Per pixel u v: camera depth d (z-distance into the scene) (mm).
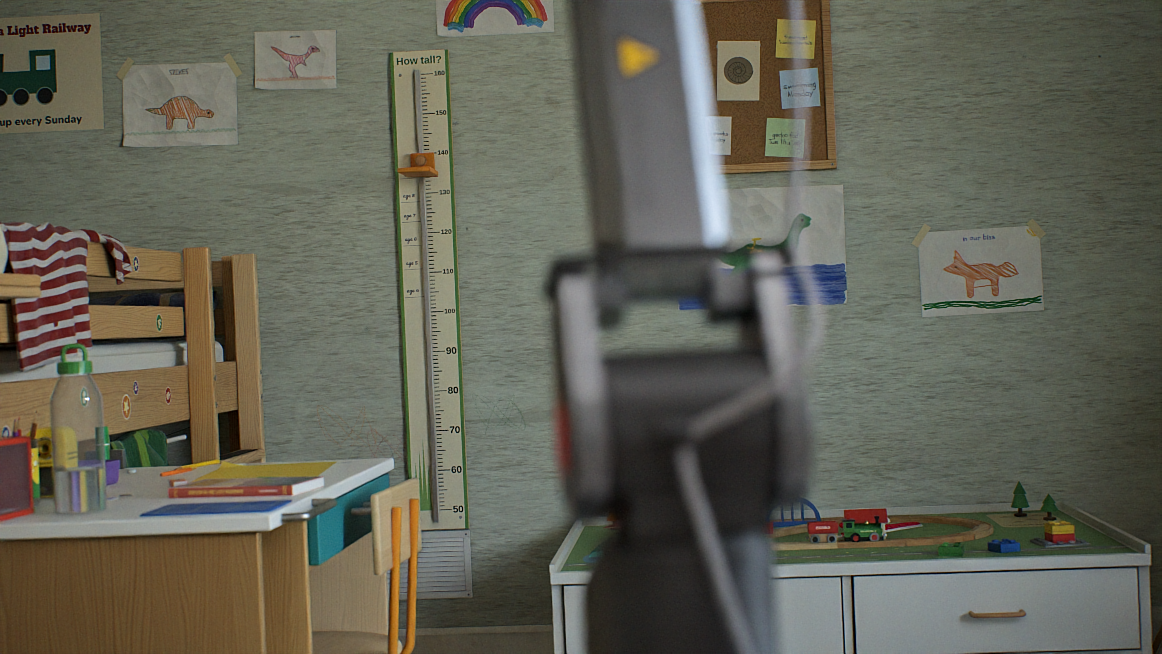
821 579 3347
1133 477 4077
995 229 4096
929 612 3332
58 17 4257
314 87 4212
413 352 4187
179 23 4237
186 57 4236
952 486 4108
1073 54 4082
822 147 4115
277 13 4219
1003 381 4098
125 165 4249
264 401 4227
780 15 4121
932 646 3332
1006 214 4096
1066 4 4083
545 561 4179
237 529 2208
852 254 4122
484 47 4183
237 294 4047
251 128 4226
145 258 3425
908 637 3335
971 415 4104
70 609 2234
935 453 4110
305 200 4217
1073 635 3313
